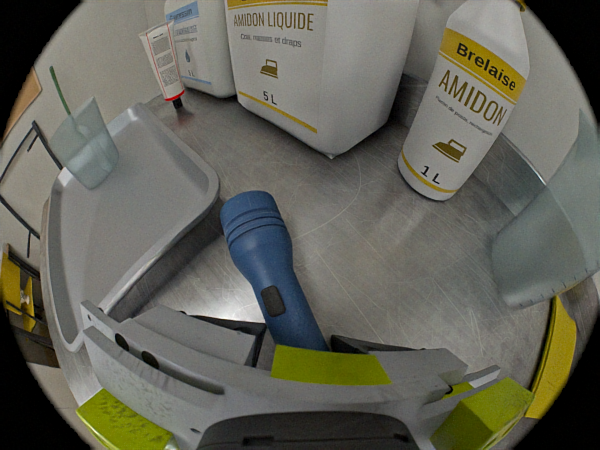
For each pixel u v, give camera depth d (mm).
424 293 150
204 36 189
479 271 158
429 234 179
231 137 241
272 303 113
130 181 202
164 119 275
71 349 71
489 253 167
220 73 246
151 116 232
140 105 261
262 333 100
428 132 153
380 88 170
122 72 704
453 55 90
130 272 121
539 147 128
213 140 238
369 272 160
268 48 153
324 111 169
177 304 141
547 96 73
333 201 194
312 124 190
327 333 136
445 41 91
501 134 160
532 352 93
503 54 53
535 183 143
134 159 223
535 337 103
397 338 133
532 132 128
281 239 132
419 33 166
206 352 51
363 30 100
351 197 197
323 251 169
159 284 147
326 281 157
